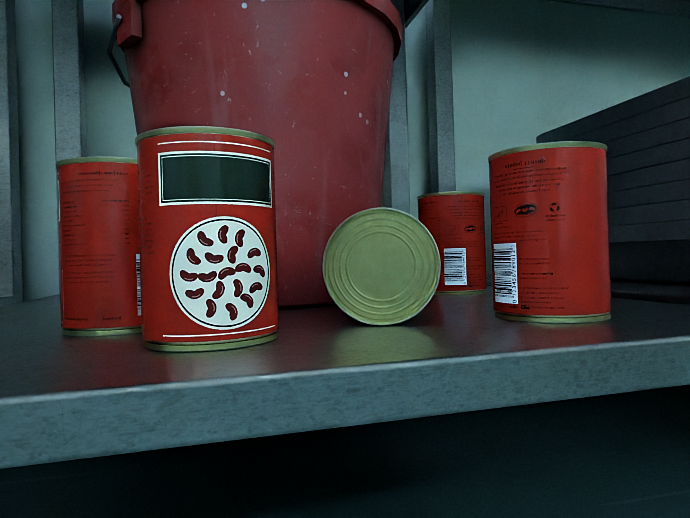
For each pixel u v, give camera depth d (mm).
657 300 485
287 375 193
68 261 306
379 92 481
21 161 833
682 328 268
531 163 304
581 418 715
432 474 547
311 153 426
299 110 418
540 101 1099
